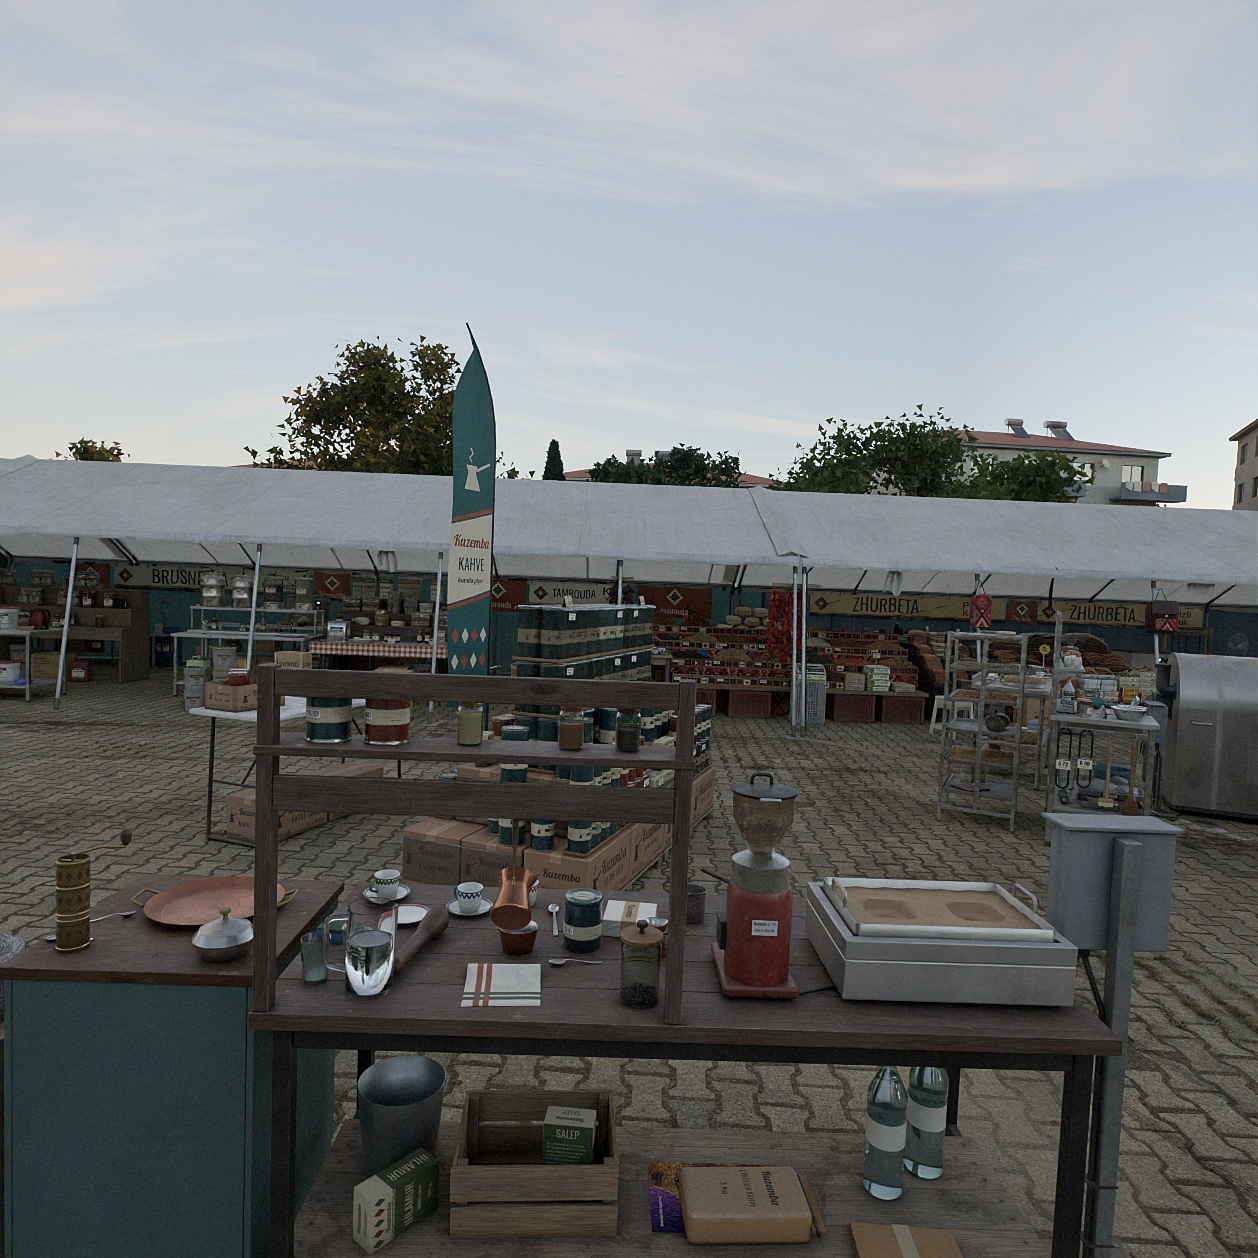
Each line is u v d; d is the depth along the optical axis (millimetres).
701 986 1687
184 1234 1693
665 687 1500
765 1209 1704
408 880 4067
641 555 9204
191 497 10347
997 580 13542
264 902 1509
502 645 13930
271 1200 1570
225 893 2065
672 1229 1731
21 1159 1679
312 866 4498
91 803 5506
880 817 5952
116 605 11424
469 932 1900
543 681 1496
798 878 4608
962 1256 1670
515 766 3848
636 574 13712
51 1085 1672
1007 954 1629
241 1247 1696
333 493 10617
